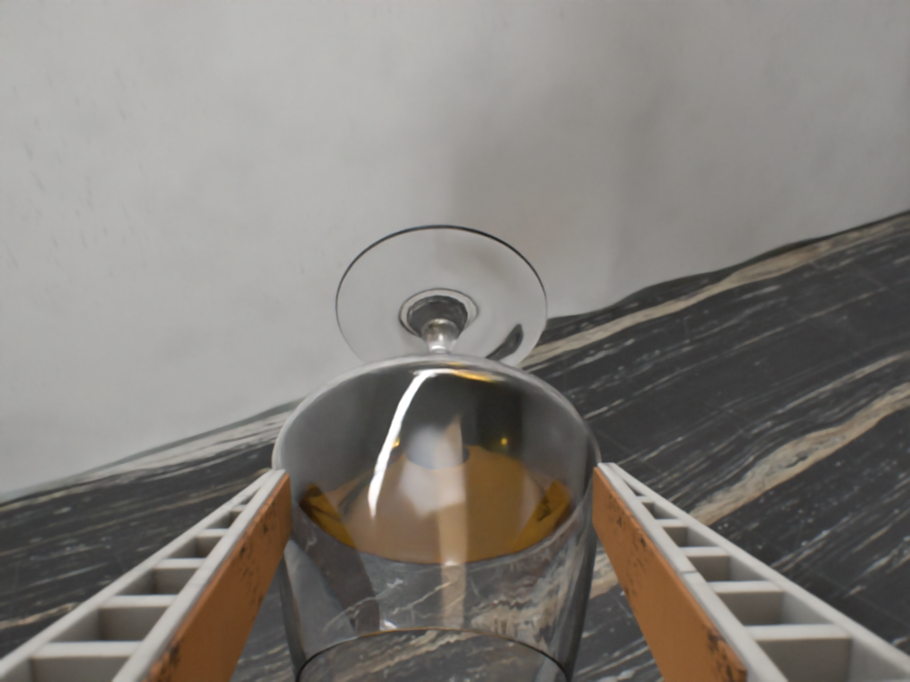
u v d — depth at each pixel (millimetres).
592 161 742
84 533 659
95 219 577
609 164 750
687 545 135
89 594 613
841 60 805
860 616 575
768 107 795
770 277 910
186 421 730
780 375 780
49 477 703
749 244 922
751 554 620
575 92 689
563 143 720
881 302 866
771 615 109
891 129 898
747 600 109
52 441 679
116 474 709
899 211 1009
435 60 609
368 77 596
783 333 830
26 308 595
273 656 567
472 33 614
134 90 533
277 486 164
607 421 739
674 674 115
